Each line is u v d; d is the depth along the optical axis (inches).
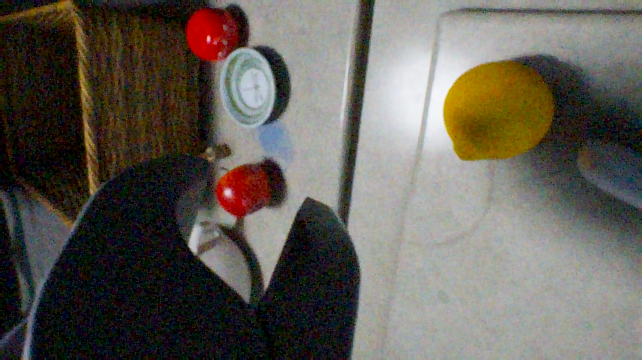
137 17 17.99
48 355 2.48
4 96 26.94
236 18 18.66
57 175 26.90
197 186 5.27
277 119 17.63
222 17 17.38
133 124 18.07
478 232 11.23
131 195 4.31
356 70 14.81
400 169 13.72
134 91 17.92
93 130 16.44
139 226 3.85
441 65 11.35
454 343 12.18
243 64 18.12
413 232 12.66
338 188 15.85
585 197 9.40
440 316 12.39
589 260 9.52
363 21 14.45
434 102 11.63
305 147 16.68
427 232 12.33
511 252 10.69
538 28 9.59
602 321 9.52
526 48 9.82
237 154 19.95
